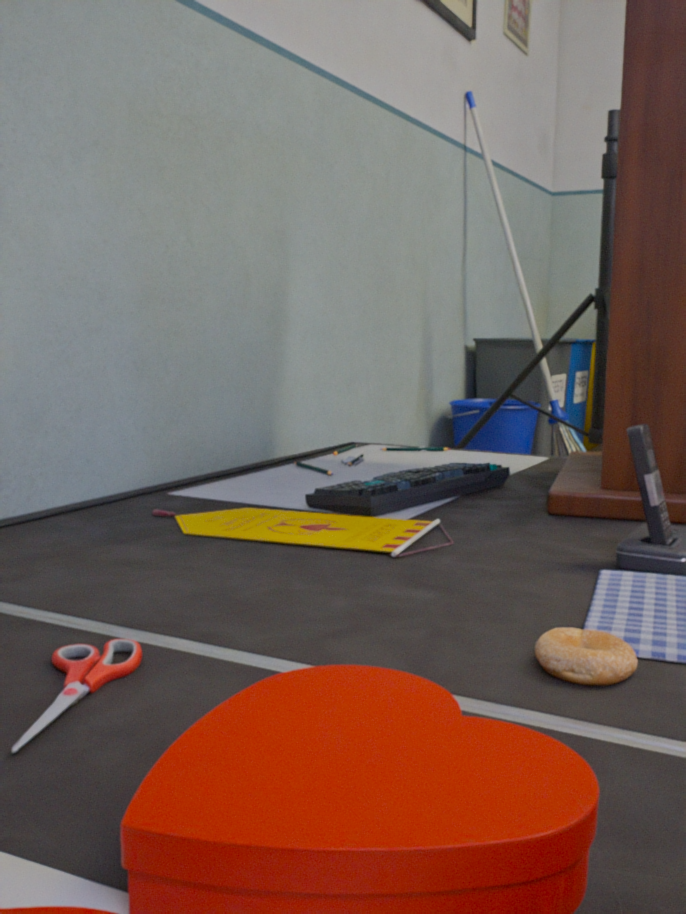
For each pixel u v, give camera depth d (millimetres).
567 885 455
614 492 1463
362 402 2536
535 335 3026
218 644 852
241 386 1999
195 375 1848
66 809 557
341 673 636
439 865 423
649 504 1133
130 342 1667
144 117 1656
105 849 515
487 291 3403
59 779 594
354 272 2435
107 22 1555
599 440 2601
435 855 422
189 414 1840
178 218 1763
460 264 3132
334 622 920
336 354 2379
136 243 1662
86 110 1527
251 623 914
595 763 626
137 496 1592
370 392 2577
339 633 887
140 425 1709
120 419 1659
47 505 1515
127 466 1685
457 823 443
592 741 659
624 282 1440
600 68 3933
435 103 2837
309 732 541
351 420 2485
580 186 4029
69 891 474
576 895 464
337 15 2253
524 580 1085
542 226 3986
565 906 456
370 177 2478
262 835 429
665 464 1457
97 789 582
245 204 1960
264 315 2059
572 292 4098
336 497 1454
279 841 424
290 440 2203
